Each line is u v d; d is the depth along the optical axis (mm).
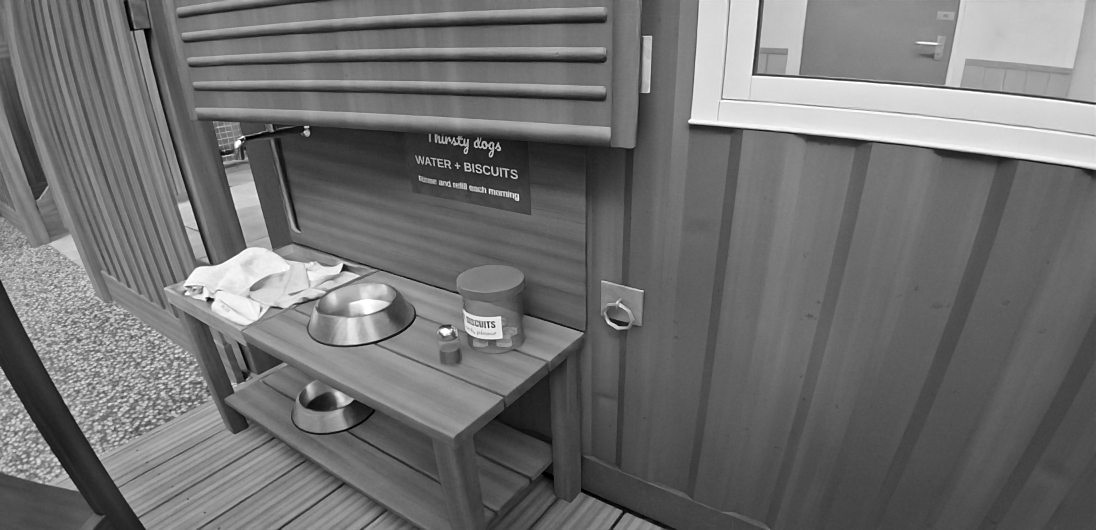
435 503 1073
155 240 1577
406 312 1087
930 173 653
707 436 1004
